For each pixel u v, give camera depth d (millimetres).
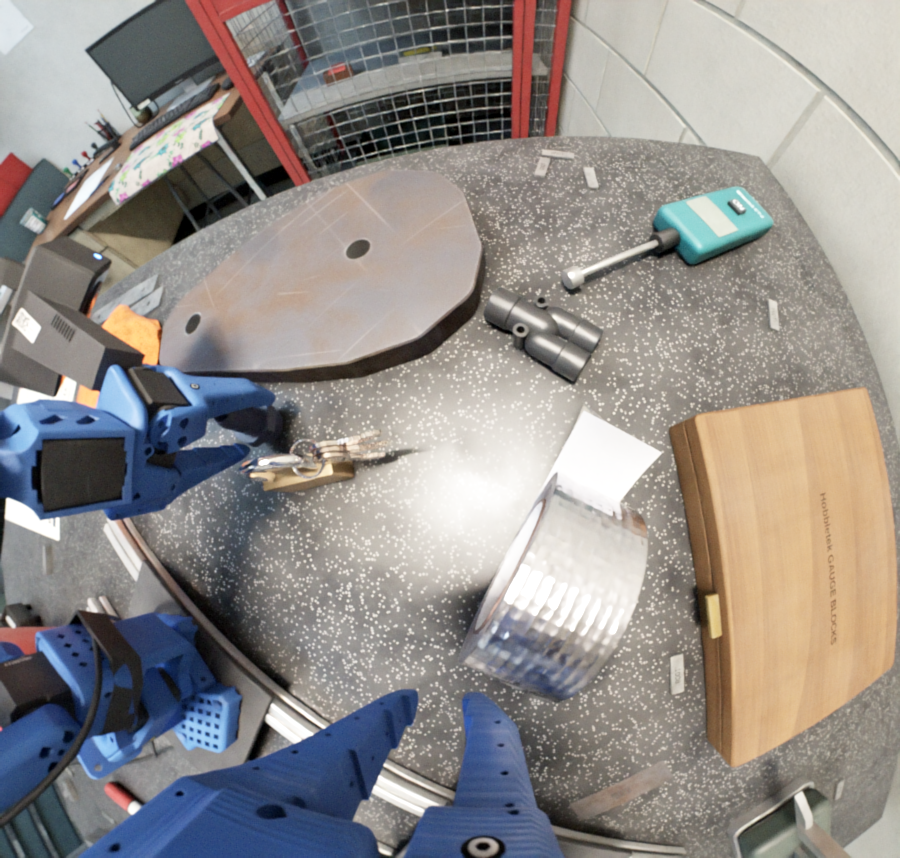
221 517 182
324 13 574
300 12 529
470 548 188
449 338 211
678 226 213
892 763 149
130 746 68
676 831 148
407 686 170
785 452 170
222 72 589
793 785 150
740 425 171
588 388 209
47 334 54
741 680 144
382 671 171
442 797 147
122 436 70
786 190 289
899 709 164
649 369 213
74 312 63
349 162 1228
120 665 68
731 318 225
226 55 341
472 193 237
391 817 146
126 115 496
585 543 106
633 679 176
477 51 729
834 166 210
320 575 180
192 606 163
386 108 1144
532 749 165
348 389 202
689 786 158
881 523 164
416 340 185
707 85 312
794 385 218
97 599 154
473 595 183
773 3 139
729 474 166
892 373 231
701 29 250
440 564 186
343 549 184
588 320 218
